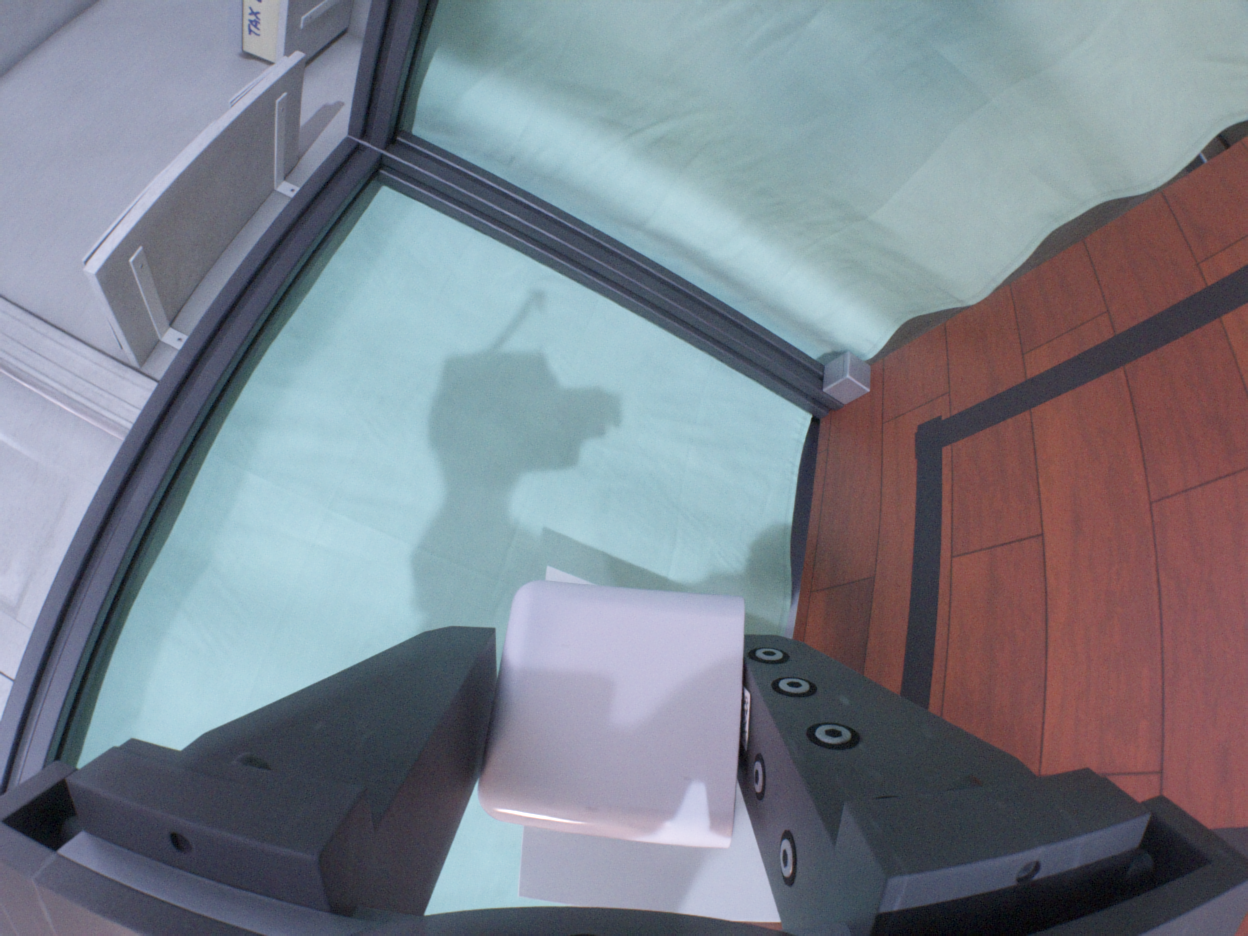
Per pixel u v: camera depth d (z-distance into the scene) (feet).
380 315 1.668
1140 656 0.852
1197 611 0.777
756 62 1.285
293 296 1.558
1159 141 1.020
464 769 0.322
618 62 1.377
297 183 2.963
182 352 1.188
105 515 1.013
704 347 2.046
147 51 2.736
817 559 1.902
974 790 0.180
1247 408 0.793
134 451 1.078
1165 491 0.927
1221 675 0.685
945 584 1.390
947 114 1.282
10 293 2.055
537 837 0.831
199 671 1.143
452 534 1.535
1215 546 0.786
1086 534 1.075
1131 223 1.181
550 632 0.386
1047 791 0.169
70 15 2.470
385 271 1.717
